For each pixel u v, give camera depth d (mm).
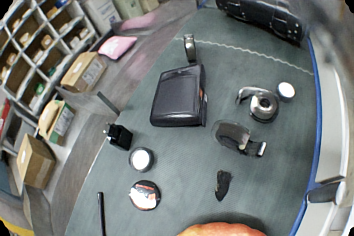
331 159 169
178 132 327
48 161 546
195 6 552
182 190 274
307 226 148
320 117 265
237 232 161
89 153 397
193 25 495
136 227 254
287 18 288
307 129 261
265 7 317
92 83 725
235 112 319
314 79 305
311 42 368
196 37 457
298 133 264
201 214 246
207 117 328
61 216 331
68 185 400
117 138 300
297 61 341
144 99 386
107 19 1663
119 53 770
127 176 307
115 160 329
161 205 268
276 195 227
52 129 566
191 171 286
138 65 552
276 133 278
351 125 800
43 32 1134
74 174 404
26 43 849
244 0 350
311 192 193
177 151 310
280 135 274
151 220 257
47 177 549
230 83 353
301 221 186
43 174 524
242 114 313
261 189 241
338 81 188
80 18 1294
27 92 1235
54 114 579
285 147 261
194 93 301
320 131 252
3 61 688
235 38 423
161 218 256
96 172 325
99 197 285
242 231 161
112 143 298
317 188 189
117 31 907
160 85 352
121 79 599
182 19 599
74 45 1462
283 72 335
